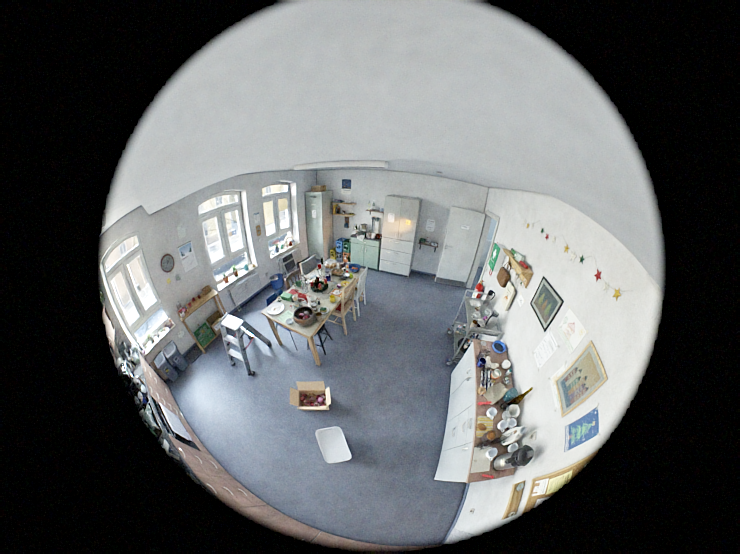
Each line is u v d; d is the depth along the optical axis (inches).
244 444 33.24
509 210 89.30
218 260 96.93
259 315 113.62
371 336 112.63
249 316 110.22
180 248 58.06
